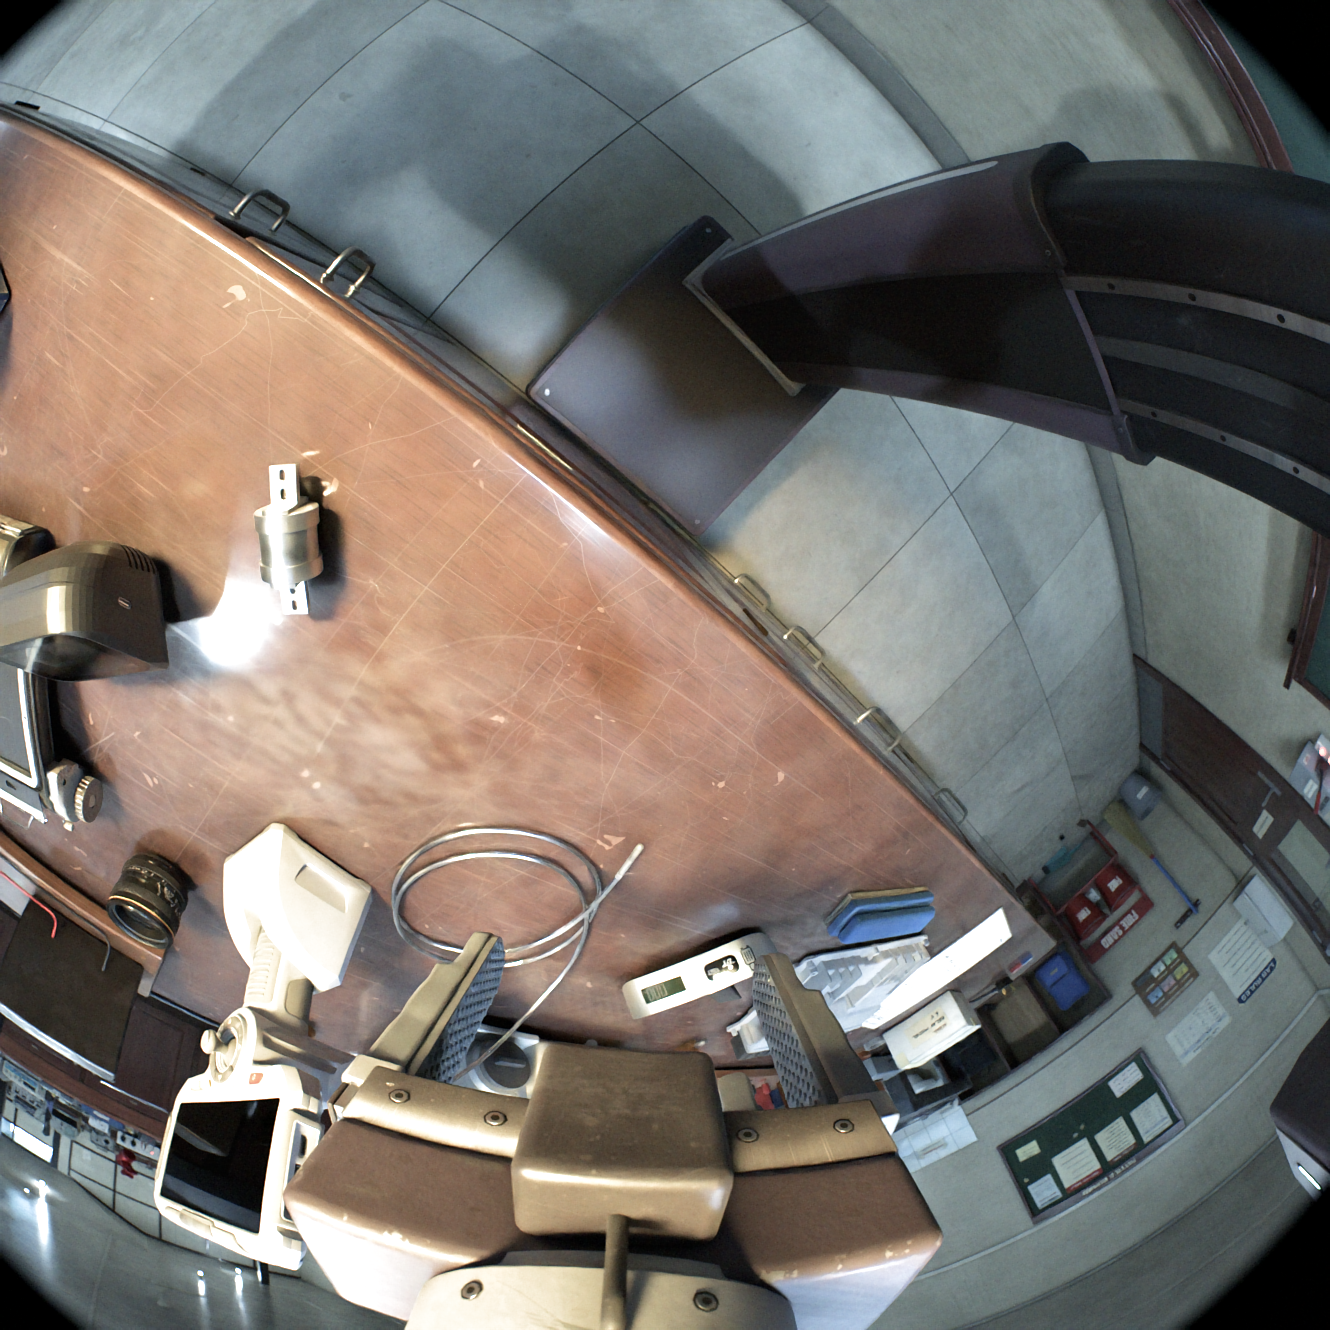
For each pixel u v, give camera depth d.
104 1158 3.697
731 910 0.422
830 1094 0.101
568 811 0.325
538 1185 0.050
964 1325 0.908
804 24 0.579
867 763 0.362
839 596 1.373
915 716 1.675
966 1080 1.300
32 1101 1.196
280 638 0.234
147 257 0.125
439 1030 0.122
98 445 0.160
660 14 0.558
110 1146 1.581
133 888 0.244
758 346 0.779
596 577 0.254
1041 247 0.201
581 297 0.909
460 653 0.259
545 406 0.793
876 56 0.579
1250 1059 0.916
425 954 0.366
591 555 0.248
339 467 0.203
